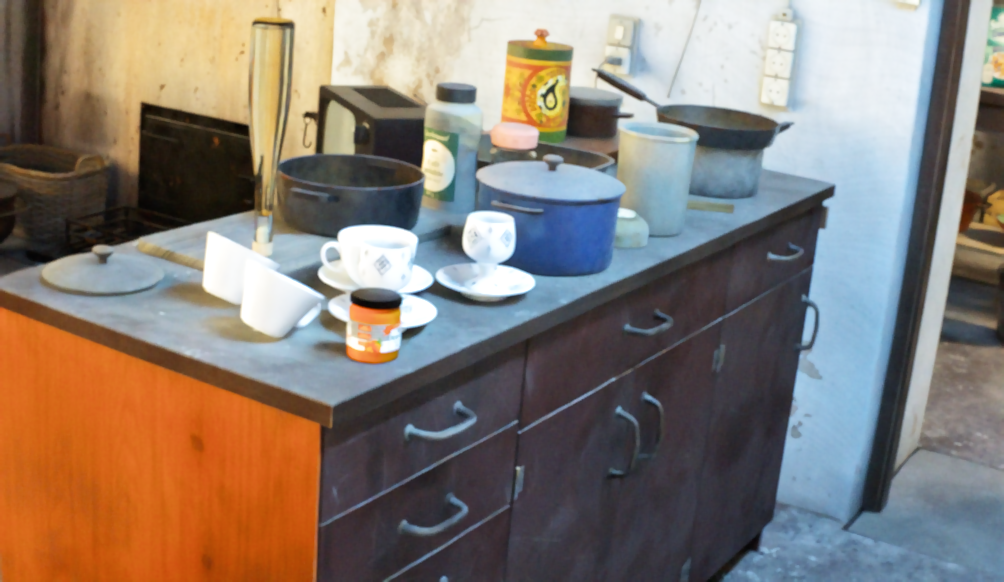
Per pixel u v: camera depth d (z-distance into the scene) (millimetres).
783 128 2996
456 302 2033
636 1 3512
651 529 2638
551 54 2943
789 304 3023
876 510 3577
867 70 3243
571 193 2157
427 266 2188
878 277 3334
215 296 1963
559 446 2218
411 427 1825
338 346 1819
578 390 2229
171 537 1842
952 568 3298
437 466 1912
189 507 1810
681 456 2680
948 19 3218
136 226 5364
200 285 2003
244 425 1725
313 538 1706
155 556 1868
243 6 4867
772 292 2910
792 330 3082
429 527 1931
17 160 5444
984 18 3619
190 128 5089
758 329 2887
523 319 1987
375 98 3285
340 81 4031
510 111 2998
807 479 3541
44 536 1992
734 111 2956
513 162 2314
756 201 2811
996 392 4515
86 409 1877
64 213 5105
